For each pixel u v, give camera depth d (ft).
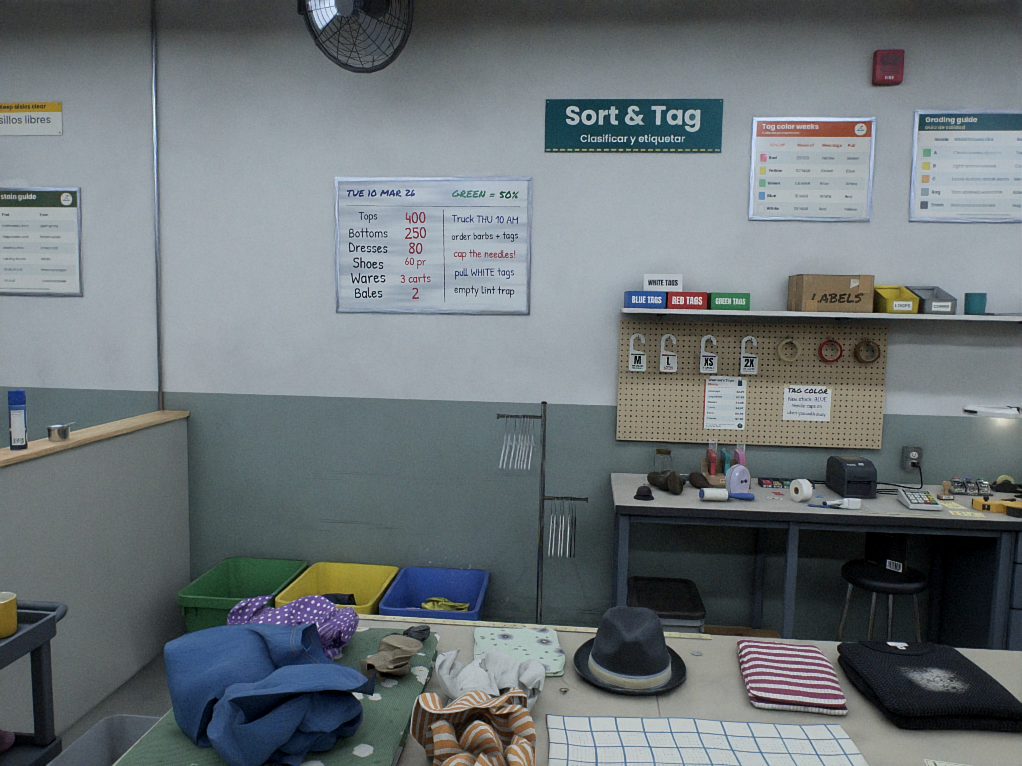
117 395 12.885
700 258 11.773
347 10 10.273
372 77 11.996
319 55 12.043
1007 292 11.390
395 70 11.952
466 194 12.006
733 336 11.756
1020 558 9.757
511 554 12.484
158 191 12.495
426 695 4.465
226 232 12.449
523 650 5.841
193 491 12.912
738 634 11.418
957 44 11.141
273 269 12.431
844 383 11.662
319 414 12.577
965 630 10.926
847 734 4.829
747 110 11.508
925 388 11.630
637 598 11.093
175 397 12.789
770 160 11.526
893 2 11.172
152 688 11.063
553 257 11.985
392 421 12.470
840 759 4.530
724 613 12.239
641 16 11.529
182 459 12.684
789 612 10.173
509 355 12.192
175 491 12.491
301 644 4.537
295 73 12.105
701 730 4.824
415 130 12.008
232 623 5.292
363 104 12.048
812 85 11.386
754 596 11.951
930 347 11.568
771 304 11.735
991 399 11.552
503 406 12.273
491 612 12.607
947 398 11.613
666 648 5.561
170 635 12.446
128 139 12.463
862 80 11.313
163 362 12.756
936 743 4.738
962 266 11.418
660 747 4.633
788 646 5.855
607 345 12.030
